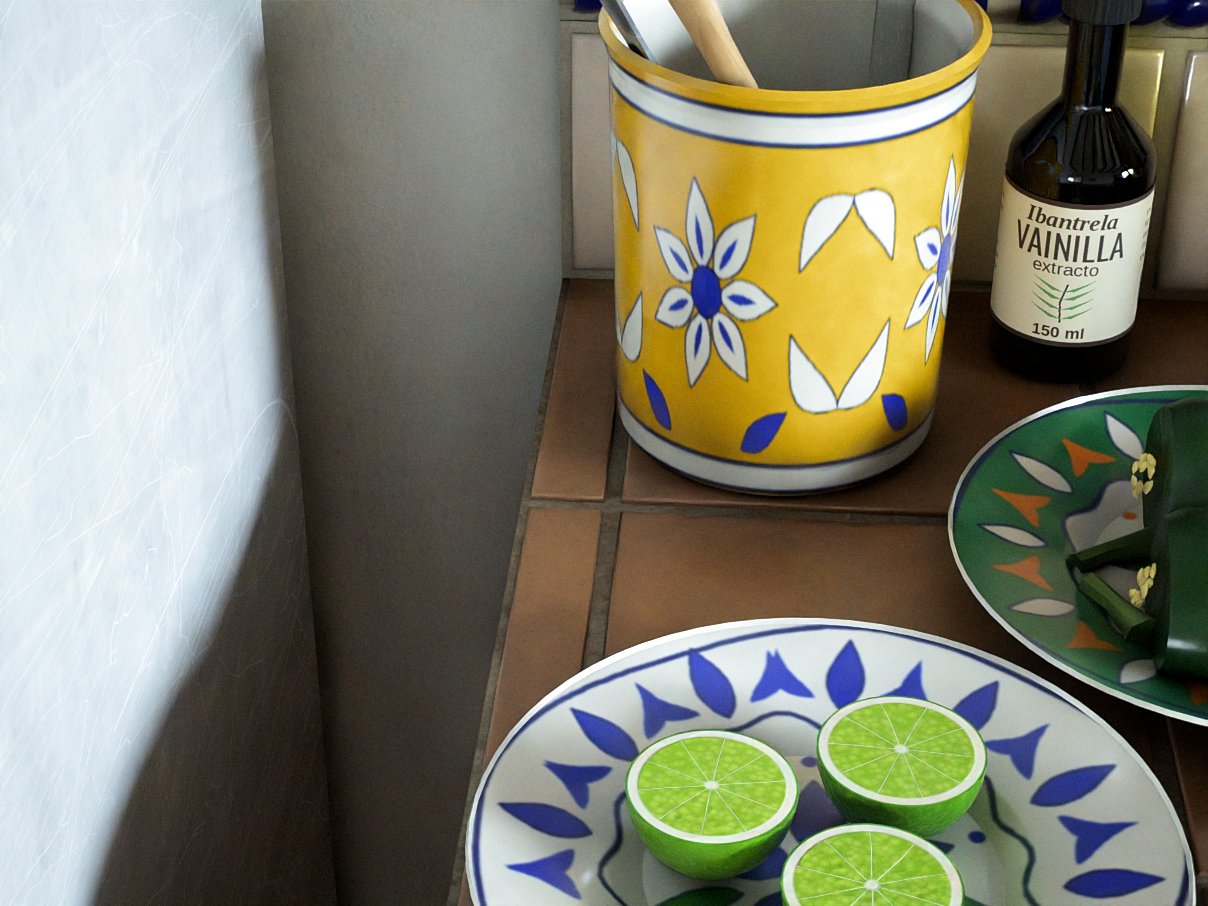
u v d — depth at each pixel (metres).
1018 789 0.623
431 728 1.035
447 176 0.883
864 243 0.709
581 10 0.829
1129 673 0.660
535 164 0.877
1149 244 0.869
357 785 1.057
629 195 0.732
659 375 0.754
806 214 0.698
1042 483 0.747
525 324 0.916
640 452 0.788
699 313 0.729
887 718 0.619
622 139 0.725
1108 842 0.601
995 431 0.800
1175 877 0.585
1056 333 0.812
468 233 0.896
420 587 0.992
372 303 0.916
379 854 1.080
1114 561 0.721
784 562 0.734
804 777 0.635
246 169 0.777
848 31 0.780
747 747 0.609
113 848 0.644
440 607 0.997
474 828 0.599
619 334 0.775
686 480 0.773
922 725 0.617
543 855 0.597
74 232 0.582
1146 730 0.663
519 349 0.923
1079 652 0.668
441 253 0.901
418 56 0.856
